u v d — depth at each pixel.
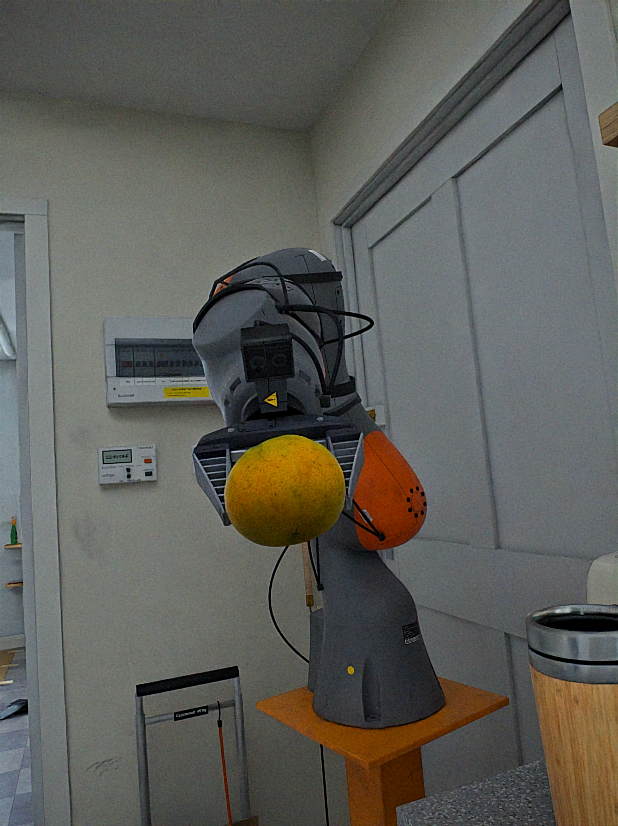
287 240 1.964
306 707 1.060
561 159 1.095
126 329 1.650
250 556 1.776
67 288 1.690
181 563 1.701
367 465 0.994
